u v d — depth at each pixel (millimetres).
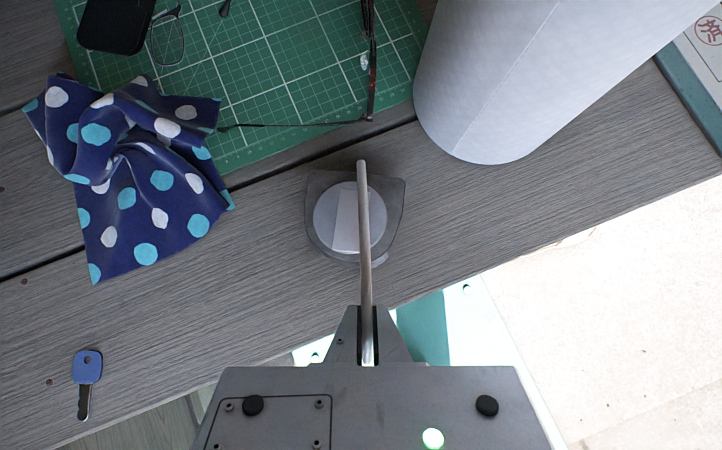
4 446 284
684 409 925
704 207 1008
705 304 966
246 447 98
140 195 308
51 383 291
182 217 306
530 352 956
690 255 987
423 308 968
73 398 289
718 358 943
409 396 109
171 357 292
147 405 287
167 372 290
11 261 308
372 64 271
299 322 294
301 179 314
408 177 312
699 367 941
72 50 336
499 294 982
